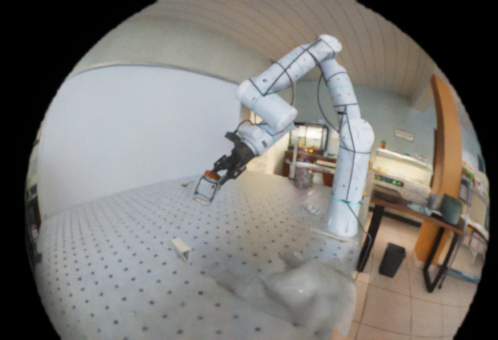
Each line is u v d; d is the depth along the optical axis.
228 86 1.485
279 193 1.162
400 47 0.935
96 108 0.661
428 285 1.266
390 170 3.466
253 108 0.571
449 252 1.014
